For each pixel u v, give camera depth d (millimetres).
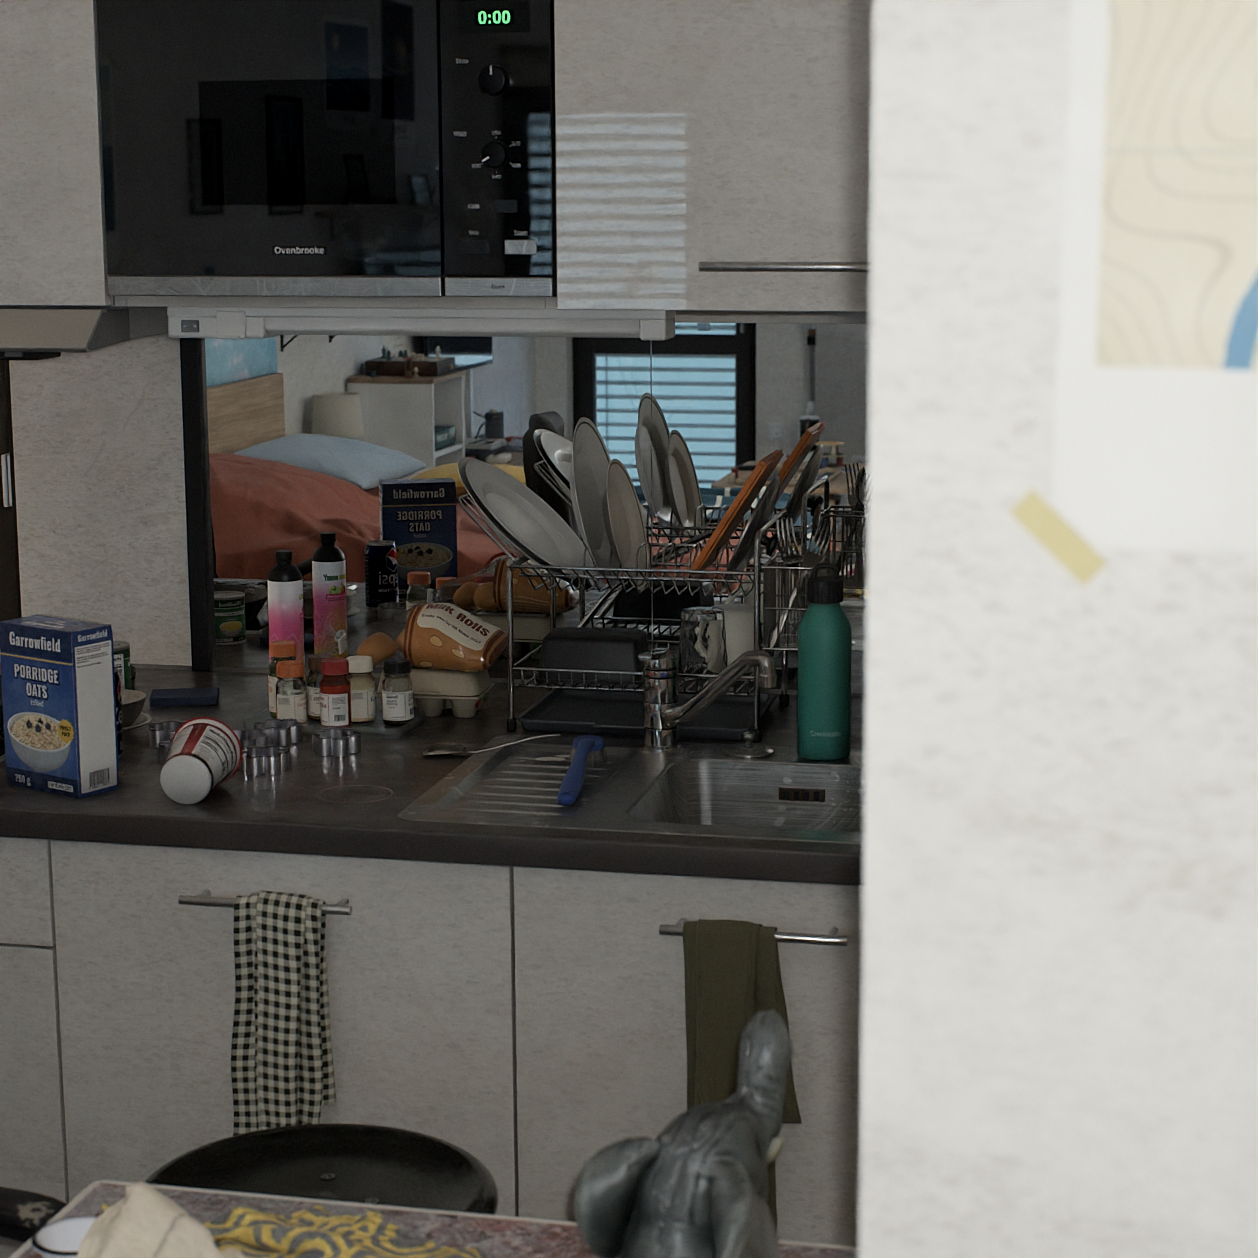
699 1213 1851
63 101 3160
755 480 3392
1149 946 1193
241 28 3089
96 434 3900
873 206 1160
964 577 1181
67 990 3113
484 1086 3011
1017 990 1211
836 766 3259
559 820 2984
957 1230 1240
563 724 3453
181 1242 2019
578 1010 2967
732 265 2966
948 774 1200
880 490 1183
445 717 3568
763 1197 1892
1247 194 1120
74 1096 3138
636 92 2998
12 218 3203
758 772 3282
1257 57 1109
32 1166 3169
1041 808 1193
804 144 2965
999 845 1201
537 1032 2983
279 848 2993
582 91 3012
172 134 3134
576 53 3005
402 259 3094
